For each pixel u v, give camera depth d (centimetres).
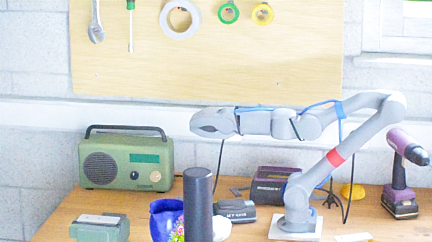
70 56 304.9
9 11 303.9
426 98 287.3
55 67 307.1
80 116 306.1
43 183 321.5
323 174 259.9
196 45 292.0
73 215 278.5
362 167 298.3
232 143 303.9
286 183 265.8
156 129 290.9
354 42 286.1
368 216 276.4
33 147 317.9
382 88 289.0
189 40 292.0
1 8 304.1
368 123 253.5
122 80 300.3
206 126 262.7
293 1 282.0
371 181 299.2
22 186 323.5
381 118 250.9
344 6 283.2
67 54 304.9
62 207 283.9
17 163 321.0
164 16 283.8
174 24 291.2
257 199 284.4
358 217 275.9
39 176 320.9
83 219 242.7
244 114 258.3
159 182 291.7
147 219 275.9
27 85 311.0
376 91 252.7
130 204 285.9
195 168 242.7
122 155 290.3
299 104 291.9
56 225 272.0
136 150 289.3
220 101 300.2
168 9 283.2
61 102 306.0
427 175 295.0
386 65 282.4
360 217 275.8
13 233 330.2
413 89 287.2
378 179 298.5
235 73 292.6
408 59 284.2
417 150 261.9
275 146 301.5
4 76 311.6
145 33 293.9
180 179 304.0
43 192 322.6
